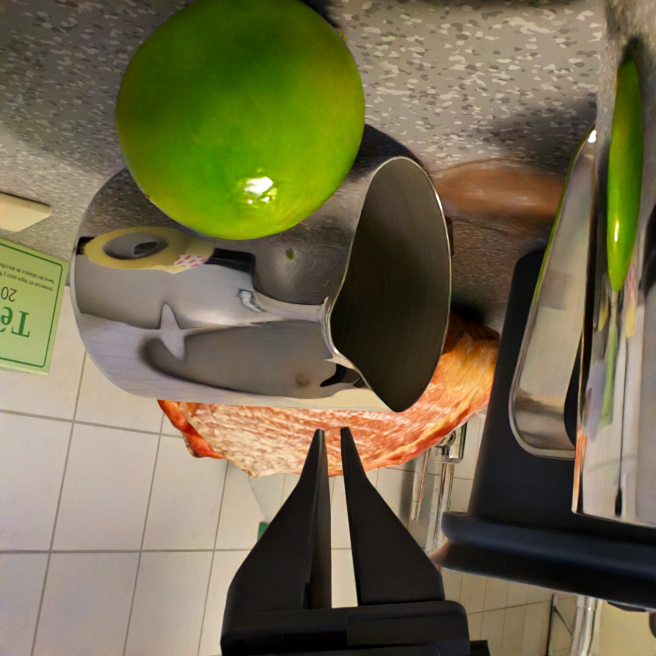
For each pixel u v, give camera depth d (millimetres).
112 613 759
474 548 373
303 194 201
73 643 724
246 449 562
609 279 126
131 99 195
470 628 1401
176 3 225
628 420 116
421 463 1088
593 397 127
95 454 735
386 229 344
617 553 335
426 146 298
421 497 1081
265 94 188
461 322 546
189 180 193
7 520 665
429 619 223
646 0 125
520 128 273
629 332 119
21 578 678
